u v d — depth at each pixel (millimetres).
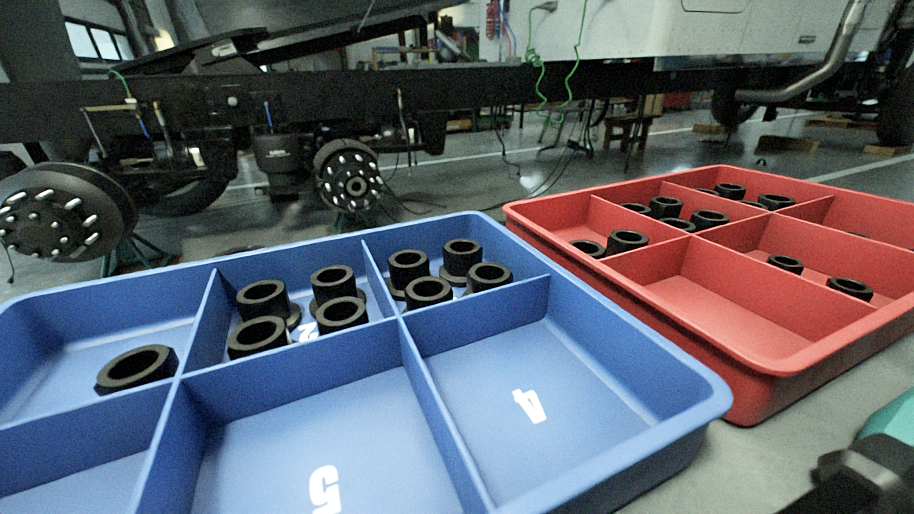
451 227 352
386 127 2478
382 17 7448
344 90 2229
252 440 191
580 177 3816
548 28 2921
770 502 160
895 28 3487
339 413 205
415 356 188
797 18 2495
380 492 166
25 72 3961
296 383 208
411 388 219
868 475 144
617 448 133
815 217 390
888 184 3319
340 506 161
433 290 278
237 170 2153
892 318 195
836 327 231
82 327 260
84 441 173
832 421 195
